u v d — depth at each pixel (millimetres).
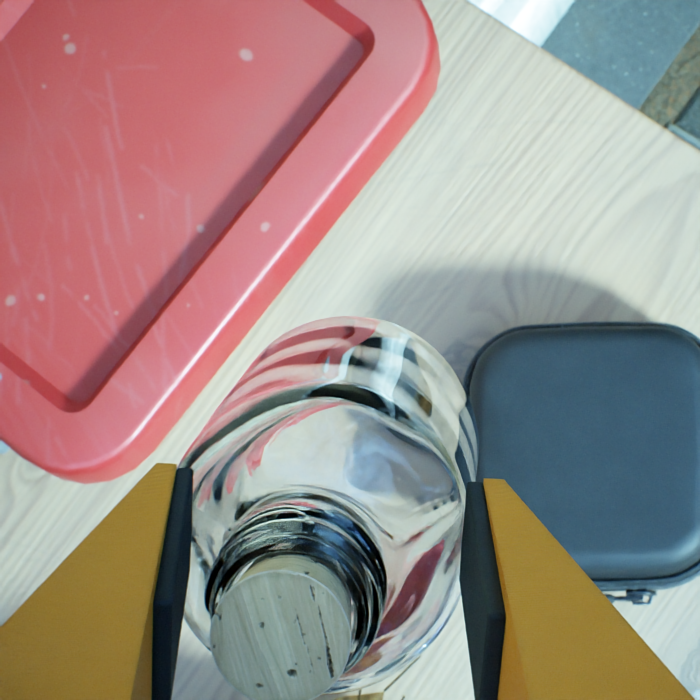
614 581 517
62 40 533
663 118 1473
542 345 523
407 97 513
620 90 1472
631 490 511
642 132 565
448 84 576
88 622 178
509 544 203
